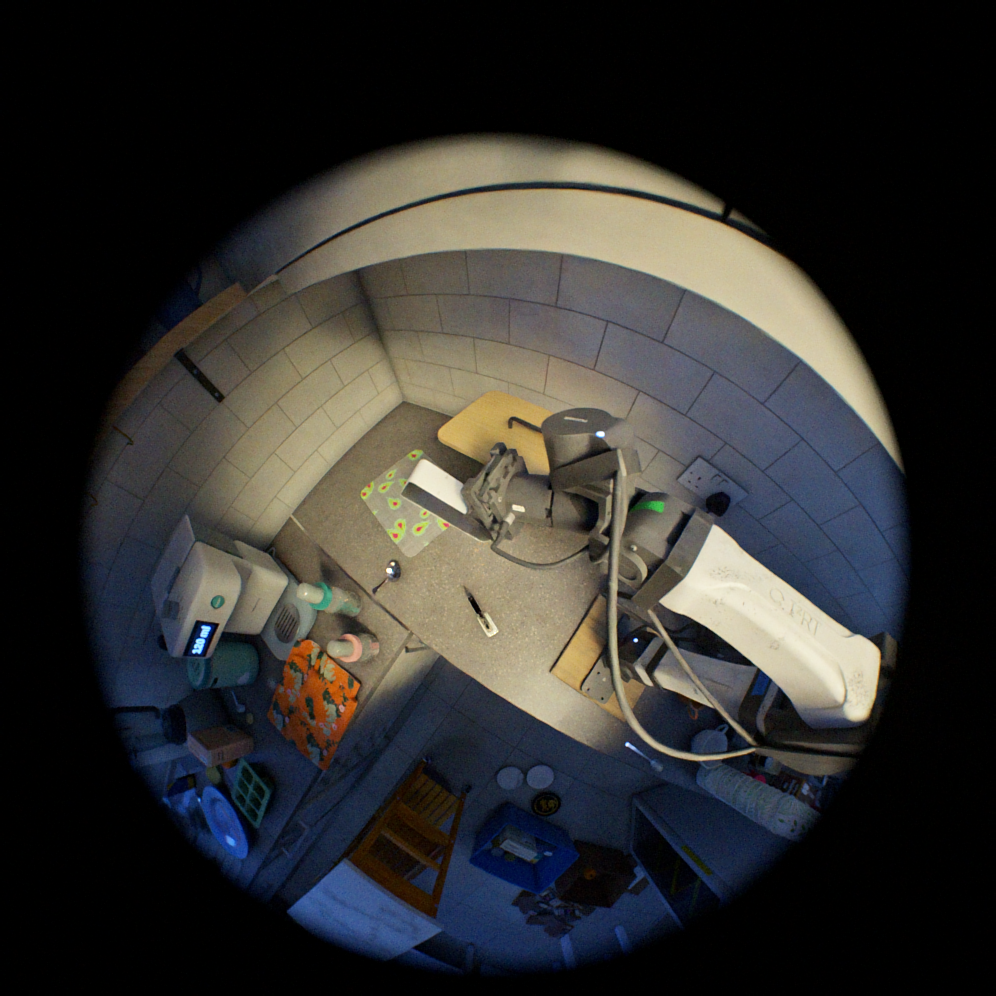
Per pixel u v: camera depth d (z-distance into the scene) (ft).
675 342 0.752
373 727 2.449
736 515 1.256
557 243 0.230
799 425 0.569
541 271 0.777
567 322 0.988
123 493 0.496
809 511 0.776
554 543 1.796
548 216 0.187
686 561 0.418
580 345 1.077
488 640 1.567
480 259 0.820
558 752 3.538
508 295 0.985
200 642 0.738
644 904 1.710
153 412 0.514
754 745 0.357
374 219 0.264
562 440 0.490
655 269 0.195
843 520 0.595
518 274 0.840
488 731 3.747
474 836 2.905
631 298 0.695
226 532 1.414
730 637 0.401
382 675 1.526
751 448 0.869
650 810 2.454
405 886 1.045
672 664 0.803
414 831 1.967
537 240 0.237
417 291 1.154
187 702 0.976
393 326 1.551
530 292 0.916
